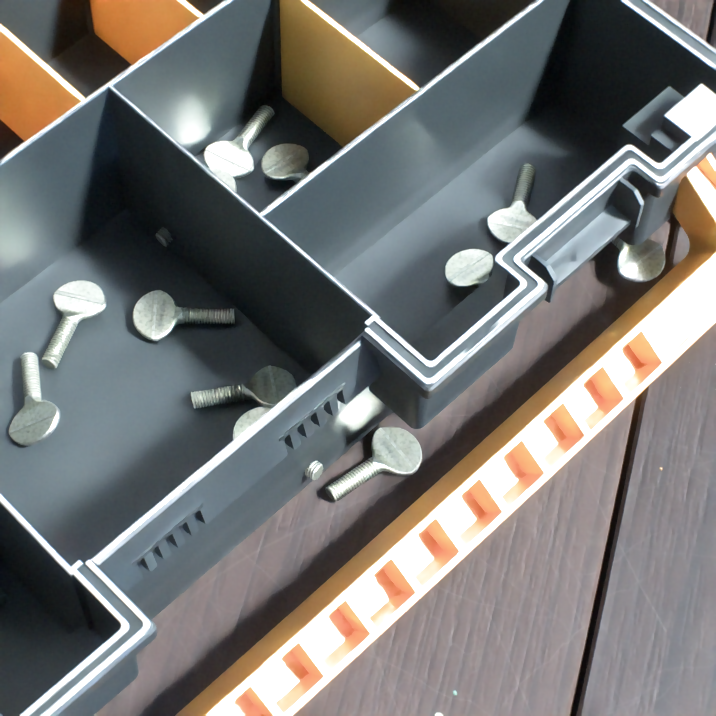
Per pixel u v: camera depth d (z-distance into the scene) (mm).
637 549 564
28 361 585
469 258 609
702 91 571
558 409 552
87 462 573
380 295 608
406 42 666
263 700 500
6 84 615
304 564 559
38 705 461
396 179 598
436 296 609
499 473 550
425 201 628
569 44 628
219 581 556
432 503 533
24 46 582
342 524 567
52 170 575
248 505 546
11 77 607
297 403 517
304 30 606
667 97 584
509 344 561
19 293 606
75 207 600
